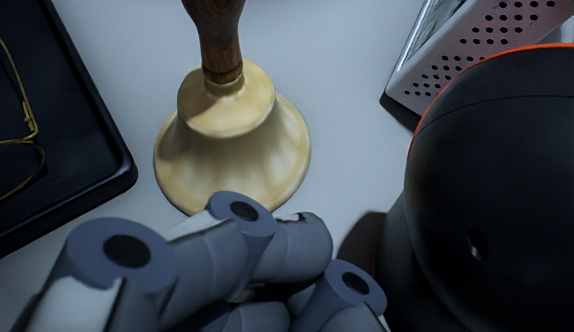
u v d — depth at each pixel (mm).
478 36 225
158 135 261
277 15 330
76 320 62
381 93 297
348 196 254
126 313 64
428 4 321
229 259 93
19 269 220
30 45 292
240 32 318
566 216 111
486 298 123
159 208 242
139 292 69
